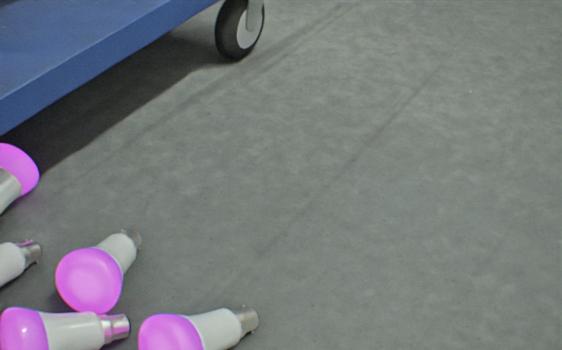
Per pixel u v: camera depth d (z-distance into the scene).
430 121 1.182
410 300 0.914
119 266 0.879
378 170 1.091
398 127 1.168
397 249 0.976
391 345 0.863
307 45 1.337
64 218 1.000
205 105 1.195
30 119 1.157
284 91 1.230
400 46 1.345
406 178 1.080
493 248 0.982
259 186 1.058
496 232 1.004
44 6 1.079
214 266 0.946
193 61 1.288
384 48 1.338
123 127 1.148
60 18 1.054
